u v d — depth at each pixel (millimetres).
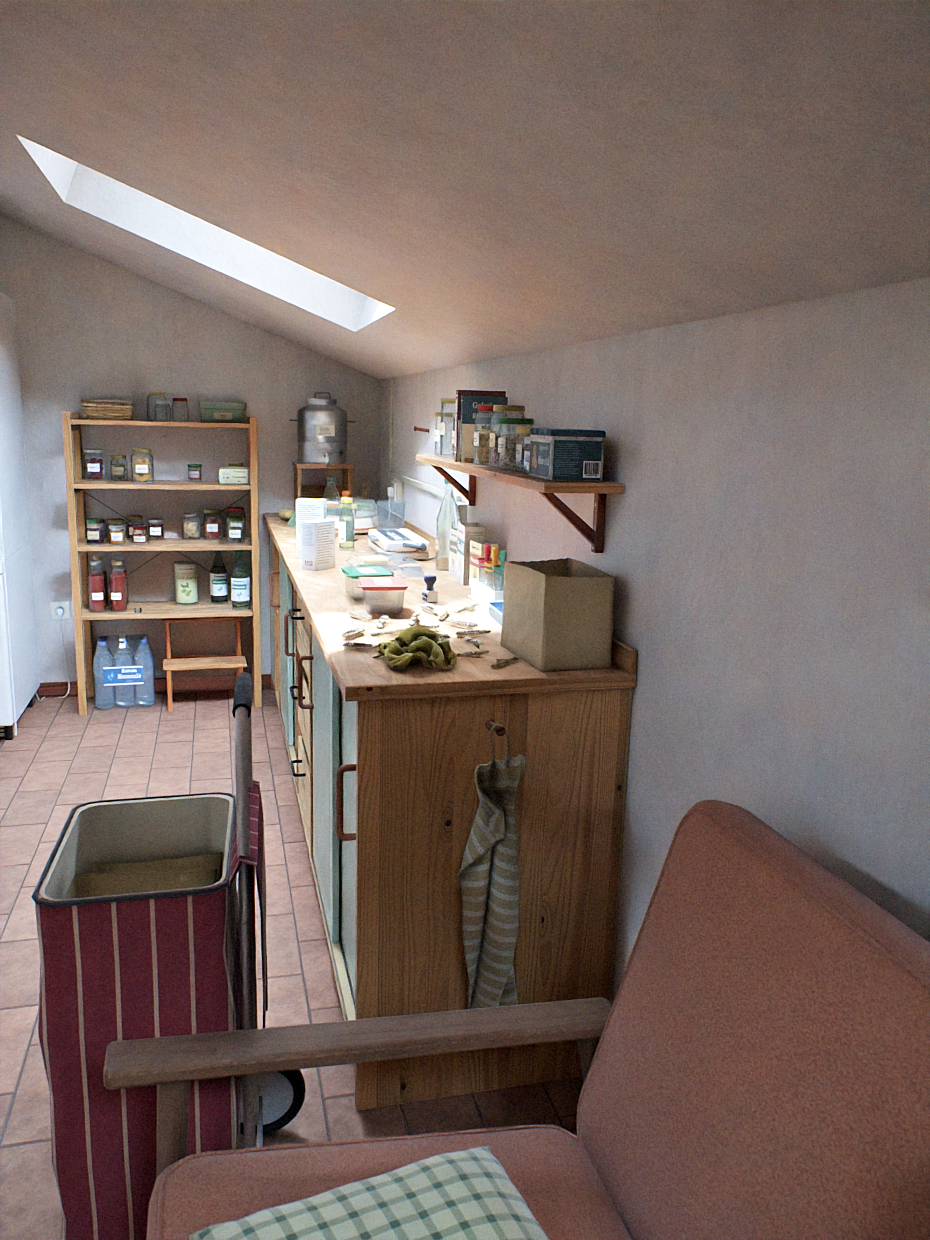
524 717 1806
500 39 918
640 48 837
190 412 4420
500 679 1767
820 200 985
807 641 1301
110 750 3844
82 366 4267
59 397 4270
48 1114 1860
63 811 3254
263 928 1364
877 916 955
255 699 4450
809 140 877
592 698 1834
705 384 1554
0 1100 1894
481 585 2479
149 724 4175
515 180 1272
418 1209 1004
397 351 3374
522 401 2483
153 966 1327
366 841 1778
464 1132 1272
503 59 955
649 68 864
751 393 1422
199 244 3125
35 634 4366
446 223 1593
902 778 1126
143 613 4270
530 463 2003
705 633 1575
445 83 1063
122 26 1284
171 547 4218
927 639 1080
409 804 1784
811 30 720
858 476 1189
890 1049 857
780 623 1363
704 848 1194
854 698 1207
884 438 1141
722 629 1521
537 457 1950
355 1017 1860
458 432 2554
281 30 1096
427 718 1758
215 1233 994
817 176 938
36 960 2375
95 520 4170
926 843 1090
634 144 1027
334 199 1721
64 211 3208
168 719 4250
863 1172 846
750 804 1453
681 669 1660
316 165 1560
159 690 4633
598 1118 1251
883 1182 827
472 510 2998
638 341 1796
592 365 2017
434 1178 1053
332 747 2212
